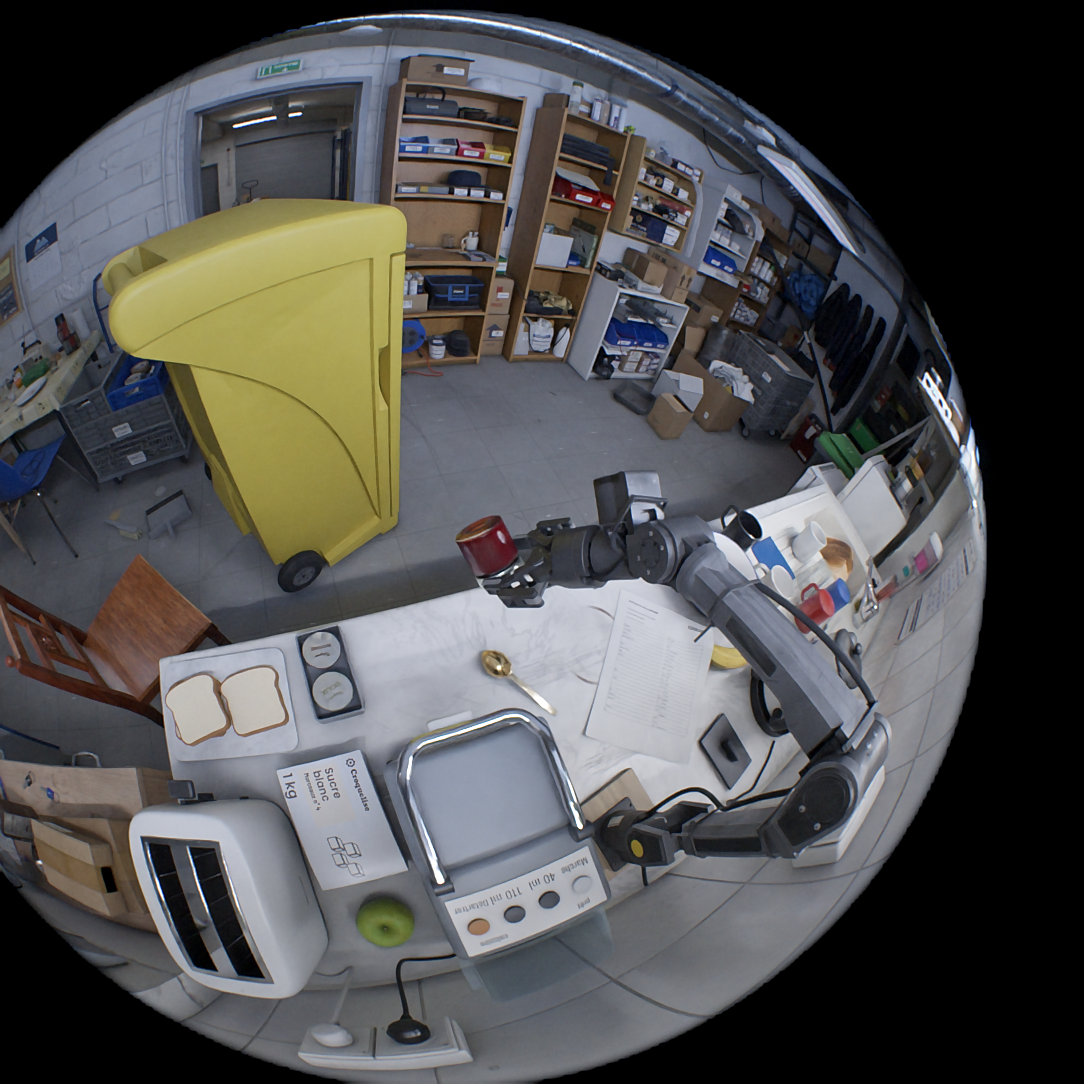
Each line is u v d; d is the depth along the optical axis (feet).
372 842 1.256
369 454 4.287
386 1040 0.382
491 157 4.304
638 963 0.630
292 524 4.226
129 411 4.614
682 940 0.639
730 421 8.244
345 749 1.632
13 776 1.064
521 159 4.938
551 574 1.530
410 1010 0.676
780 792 0.691
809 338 6.517
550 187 4.902
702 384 7.700
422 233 6.178
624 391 8.651
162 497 5.692
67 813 1.137
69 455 6.093
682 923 0.756
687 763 1.657
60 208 1.929
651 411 7.840
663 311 7.891
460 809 0.861
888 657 1.450
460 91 2.991
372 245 2.317
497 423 7.298
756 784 1.532
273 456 3.364
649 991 0.421
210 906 0.716
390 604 5.128
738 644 0.791
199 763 1.471
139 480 5.850
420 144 3.838
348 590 5.174
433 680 1.858
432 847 0.759
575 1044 0.257
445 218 5.973
